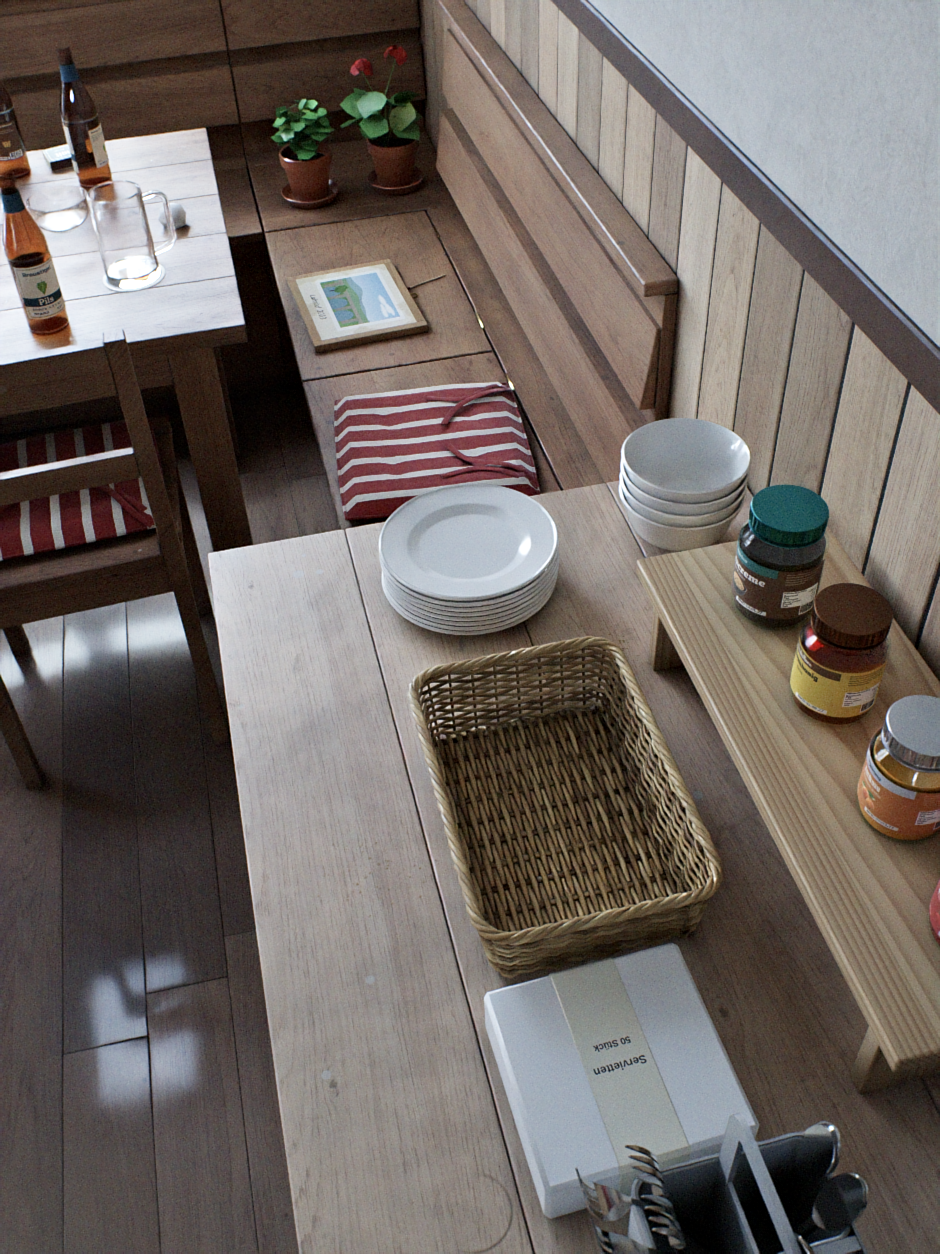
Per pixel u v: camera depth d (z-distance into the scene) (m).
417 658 1.316
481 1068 0.977
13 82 2.881
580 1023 0.943
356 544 1.459
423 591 1.295
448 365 2.356
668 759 1.088
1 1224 1.671
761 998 1.013
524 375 2.321
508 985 1.030
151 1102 1.794
